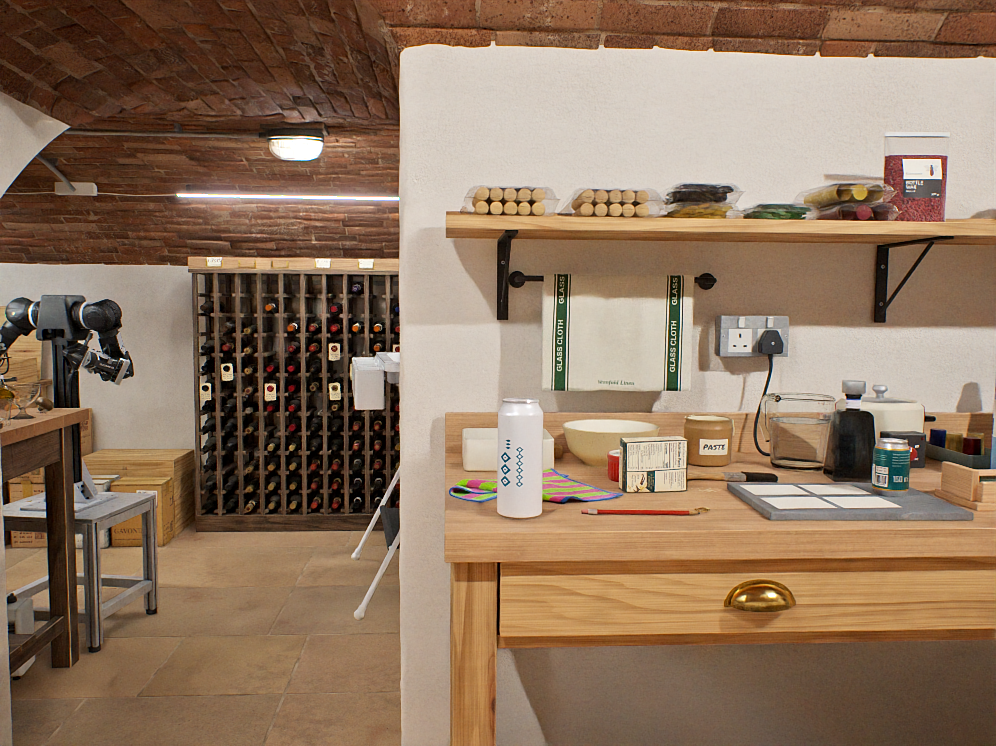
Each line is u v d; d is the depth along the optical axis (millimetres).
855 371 1810
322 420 4510
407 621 1794
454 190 1725
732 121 1749
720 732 1861
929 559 1184
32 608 2746
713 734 1860
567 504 1288
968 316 1818
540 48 1712
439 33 1679
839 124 1765
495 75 1712
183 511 4468
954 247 1802
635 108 1734
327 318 4645
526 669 1818
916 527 1167
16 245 4408
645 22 1676
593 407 1778
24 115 2161
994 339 1825
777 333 1721
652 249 1761
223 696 2562
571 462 1643
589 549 1134
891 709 1880
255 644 2960
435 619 1797
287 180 3931
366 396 3120
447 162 1720
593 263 1756
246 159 3730
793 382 1802
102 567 3818
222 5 1951
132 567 3822
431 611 1795
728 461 1612
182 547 4153
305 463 4433
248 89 2706
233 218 4258
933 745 1893
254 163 3773
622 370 1697
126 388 4608
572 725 1833
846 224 1522
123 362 2845
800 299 1788
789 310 1789
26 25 1899
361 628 3115
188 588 3543
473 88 1711
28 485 4096
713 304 1778
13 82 2082
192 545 4179
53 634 2663
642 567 1159
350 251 4523
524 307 1752
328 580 3662
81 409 2743
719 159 1755
